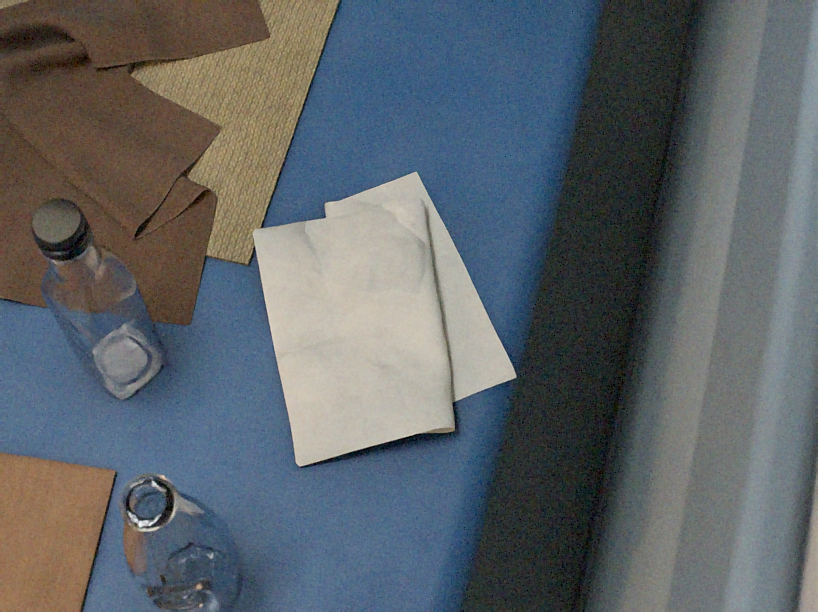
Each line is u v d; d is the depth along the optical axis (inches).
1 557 34.48
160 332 37.35
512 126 40.21
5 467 35.51
